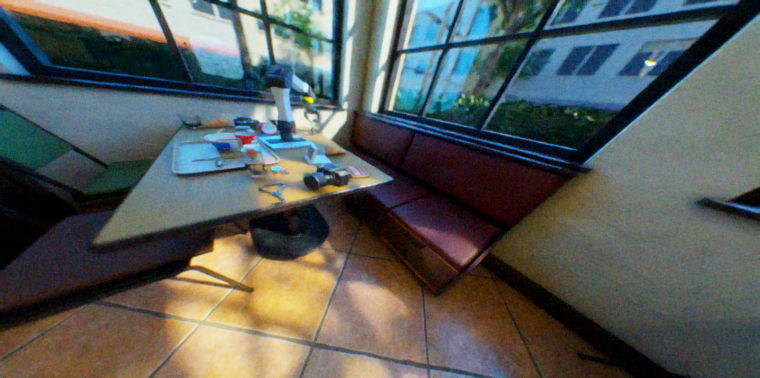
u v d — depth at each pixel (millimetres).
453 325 756
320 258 962
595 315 741
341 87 1522
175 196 437
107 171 816
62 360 521
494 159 830
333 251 1017
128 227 337
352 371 587
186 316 655
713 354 545
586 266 723
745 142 434
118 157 1000
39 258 438
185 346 584
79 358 529
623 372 691
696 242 519
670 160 518
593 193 655
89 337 571
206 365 553
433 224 835
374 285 868
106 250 304
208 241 557
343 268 929
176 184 483
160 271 485
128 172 830
